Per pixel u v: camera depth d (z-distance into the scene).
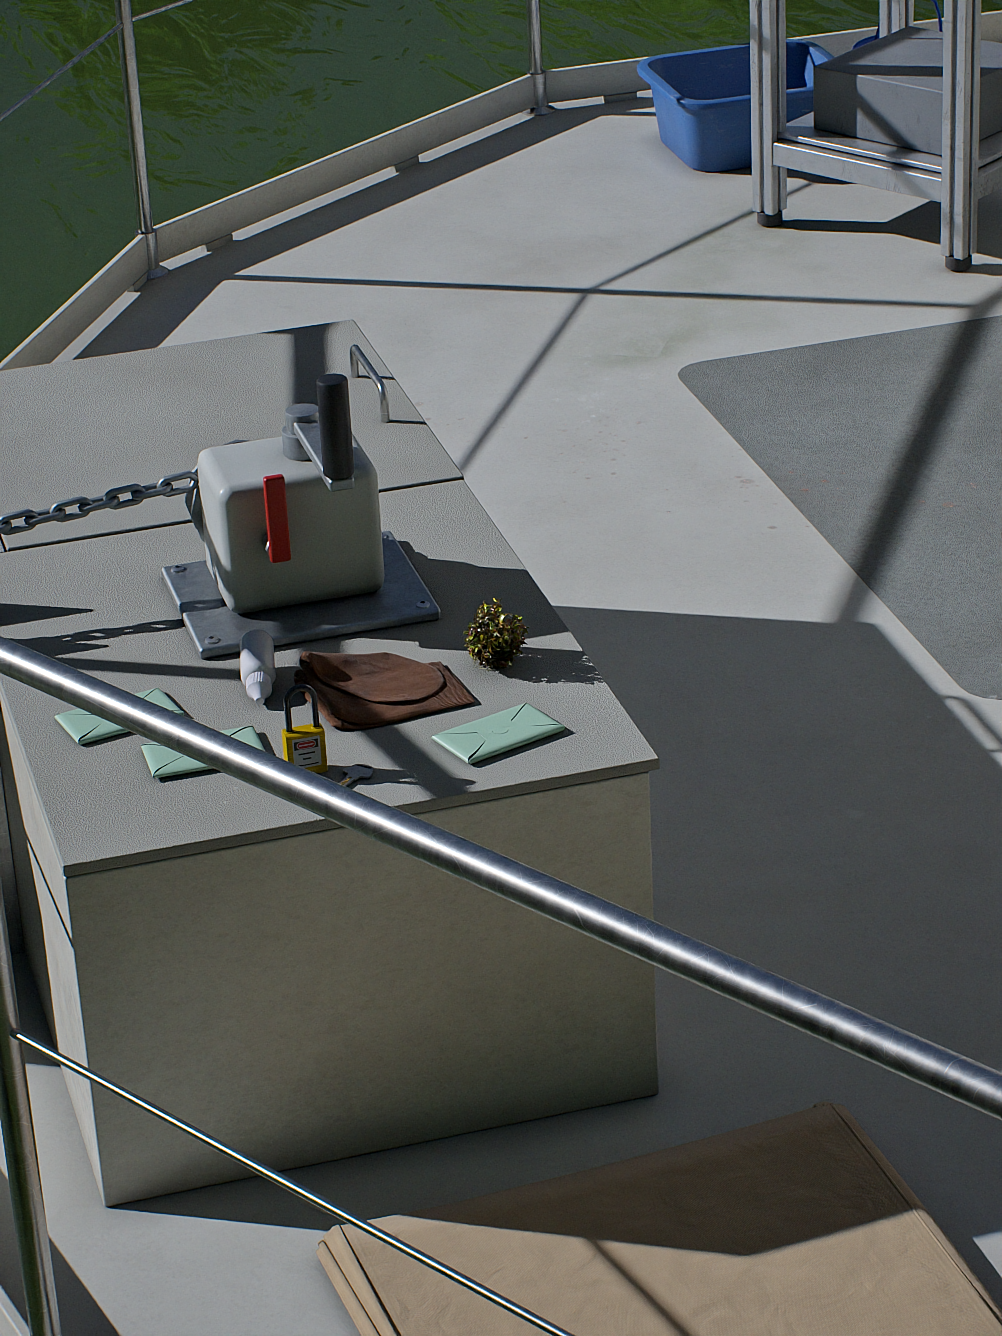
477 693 3.132
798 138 5.185
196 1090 3.020
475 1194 3.041
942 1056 1.868
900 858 3.534
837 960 3.362
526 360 4.826
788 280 5.062
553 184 5.504
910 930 3.406
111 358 3.924
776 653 3.968
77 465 3.648
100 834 2.929
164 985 2.963
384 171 5.603
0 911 2.533
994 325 4.859
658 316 4.955
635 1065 3.144
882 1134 3.094
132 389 3.836
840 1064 3.198
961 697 3.848
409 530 3.463
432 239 5.297
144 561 3.426
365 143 5.520
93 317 5.003
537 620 3.263
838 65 5.165
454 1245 2.935
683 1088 3.175
